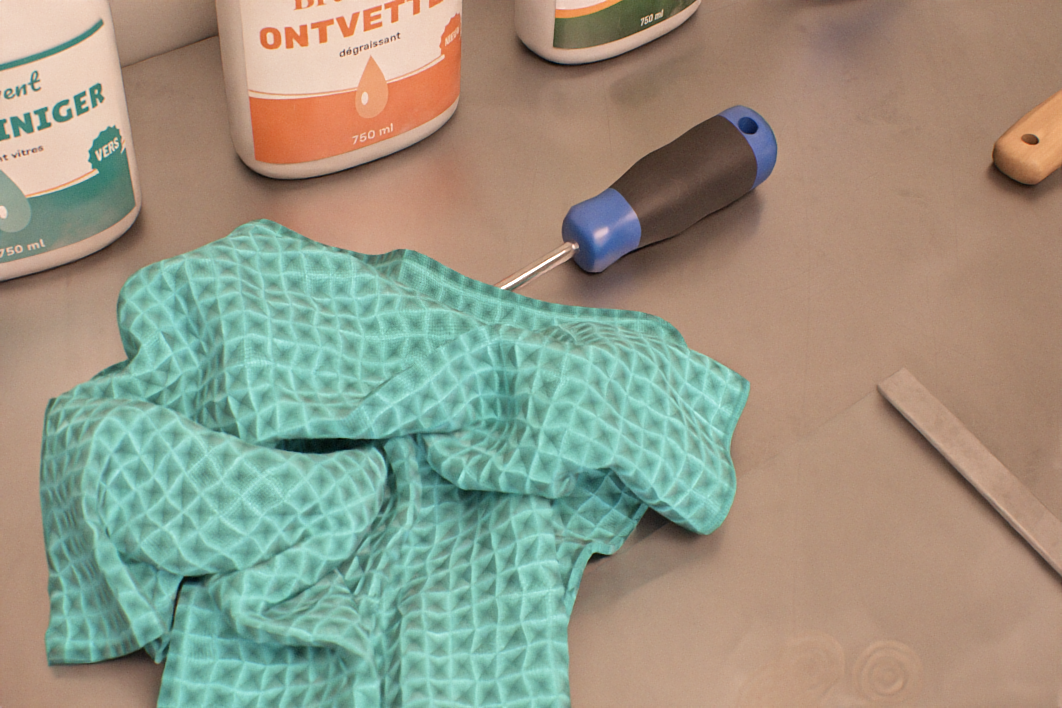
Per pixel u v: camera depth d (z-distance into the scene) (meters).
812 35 0.685
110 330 0.534
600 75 0.653
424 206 0.589
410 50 0.571
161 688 0.423
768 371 0.541
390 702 0.426
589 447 0.447
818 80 0.661
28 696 0.432
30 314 0.537
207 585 0.437
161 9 0.644
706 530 0.477
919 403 0.525
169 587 0.443
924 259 0.586
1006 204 0.613
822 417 0.527
